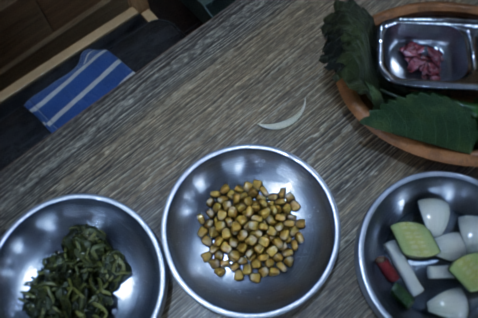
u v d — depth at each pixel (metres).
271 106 0.454
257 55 0.473
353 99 0.422
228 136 0.444
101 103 0.456
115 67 0.812
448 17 0.468
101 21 1.307
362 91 0.401
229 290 0.389
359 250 0.382
